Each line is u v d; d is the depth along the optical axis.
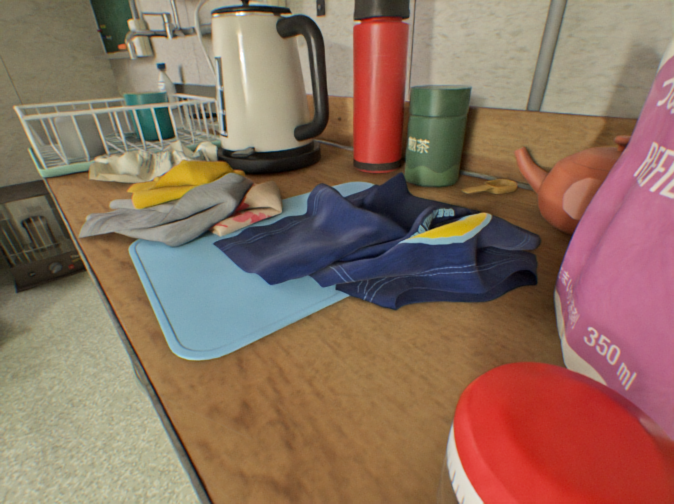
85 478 0.955
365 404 0.174
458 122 0.423
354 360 0.200
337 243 0.282
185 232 0.320
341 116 0.680
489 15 0.467
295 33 0.465
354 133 0.519
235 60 0.479
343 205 0.320
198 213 0.353
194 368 0.197
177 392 0.183
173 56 1.294
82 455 1.012
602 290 0.158
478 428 0.099
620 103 0.399
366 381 0.186
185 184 0.385
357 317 0.233
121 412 1.134
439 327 0.222
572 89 0.428
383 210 0.366
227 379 0.190
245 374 0.193
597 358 0.163
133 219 0.358
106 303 0.252
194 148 0.674
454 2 0.495
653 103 0.163
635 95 0.387
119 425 1.093
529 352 0.202
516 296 0.249
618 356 0.151
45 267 1.807
